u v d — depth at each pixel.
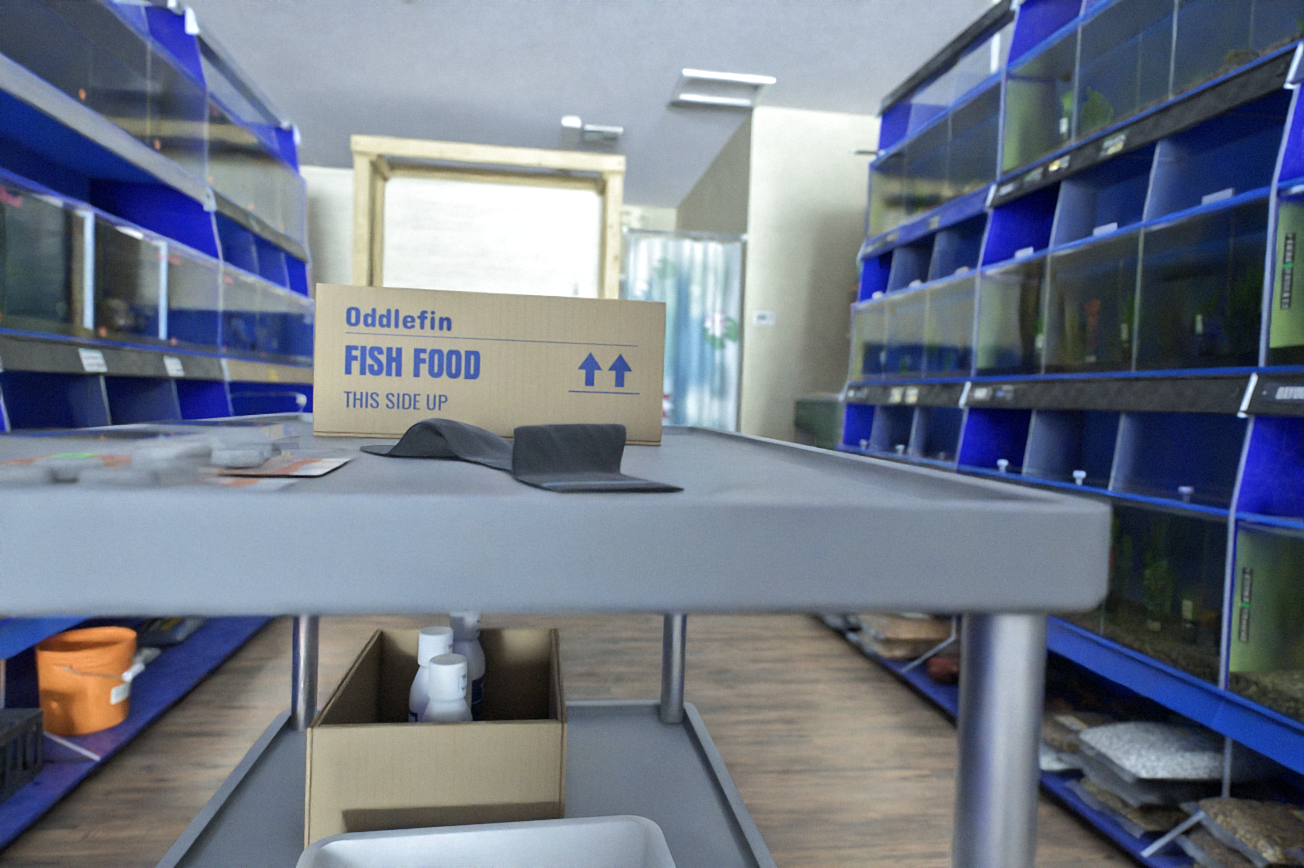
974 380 2.428
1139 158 2.140
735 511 0.253
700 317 5.333
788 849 1.539
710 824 0.736
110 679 1.851
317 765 0.628
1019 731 0.288
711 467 0.524
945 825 1.650
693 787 0.804
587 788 0.794
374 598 0.239
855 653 2.766
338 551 0.237
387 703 0.891
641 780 0.815
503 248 5.658
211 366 2.741
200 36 2.969
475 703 0.834
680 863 0.672
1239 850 1.343
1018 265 2.439
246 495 0.233
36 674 2.178
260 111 3.752
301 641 0.899
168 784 1.704
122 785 1.694
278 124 3.929
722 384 5.363
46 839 1.489
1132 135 1.857
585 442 0.426
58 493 0.226
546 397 0.715
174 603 0.232
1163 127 1.759
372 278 5.429
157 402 2.827
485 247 5.640
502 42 4.433
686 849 0.693
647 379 0.726
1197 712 1.535
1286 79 1.472
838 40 4.261
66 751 1.737
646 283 5.278
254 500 0.233
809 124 5.307
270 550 0.235
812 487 0.422
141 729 1.939
